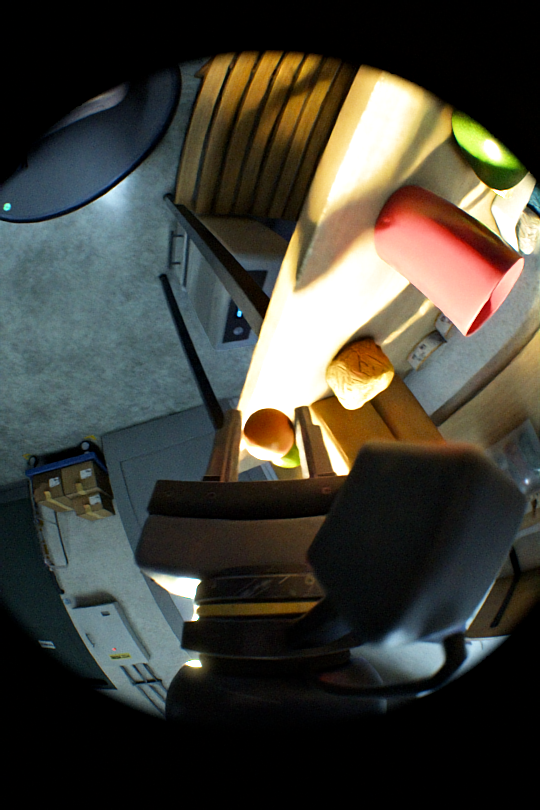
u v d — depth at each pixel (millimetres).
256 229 590
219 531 84
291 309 184
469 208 146
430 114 50
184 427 1722
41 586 918
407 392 491
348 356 268
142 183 525
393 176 104
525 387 301
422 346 408
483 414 407
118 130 224
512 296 290
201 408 1845
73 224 498
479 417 417
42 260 514
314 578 62
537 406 277
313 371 294
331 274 170
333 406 393
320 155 517
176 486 105
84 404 1199
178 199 498
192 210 562
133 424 1617
